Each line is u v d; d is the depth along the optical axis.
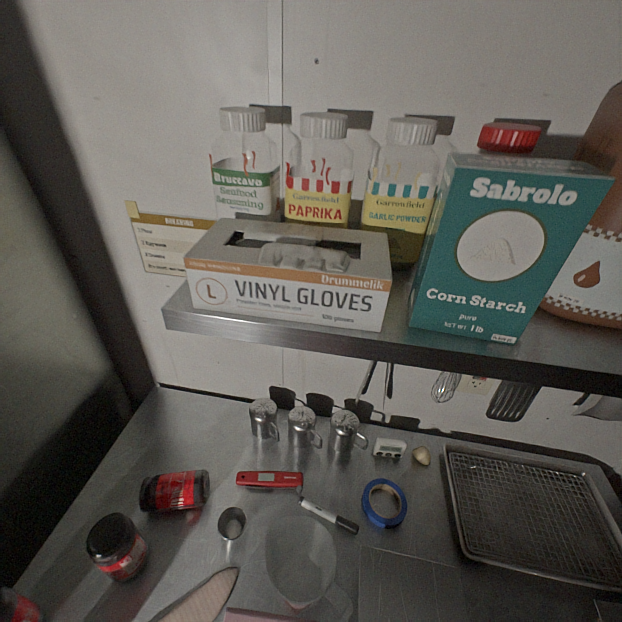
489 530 0.678
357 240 0.429
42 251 0.653
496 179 0.293
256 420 0.790
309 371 0.837
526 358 0.370
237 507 0.675
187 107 0.524
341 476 0.770
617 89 0.366
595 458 0.835
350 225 0.586
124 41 0.488
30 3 0.483
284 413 0.904
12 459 0.652
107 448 0.927
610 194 0.350
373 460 0.804
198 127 0.539
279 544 0.657
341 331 0.397
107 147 0.587
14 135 0.607
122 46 0.493
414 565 0.583
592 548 0.660
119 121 0.557
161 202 0.631
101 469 0.765
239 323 0.411
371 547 0.602
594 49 0.407
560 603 0.603
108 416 0.913
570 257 0.395
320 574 0.621
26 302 0.634
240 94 0.500
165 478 0.686
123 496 0.719
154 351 0.903
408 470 0.787
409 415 0.868
